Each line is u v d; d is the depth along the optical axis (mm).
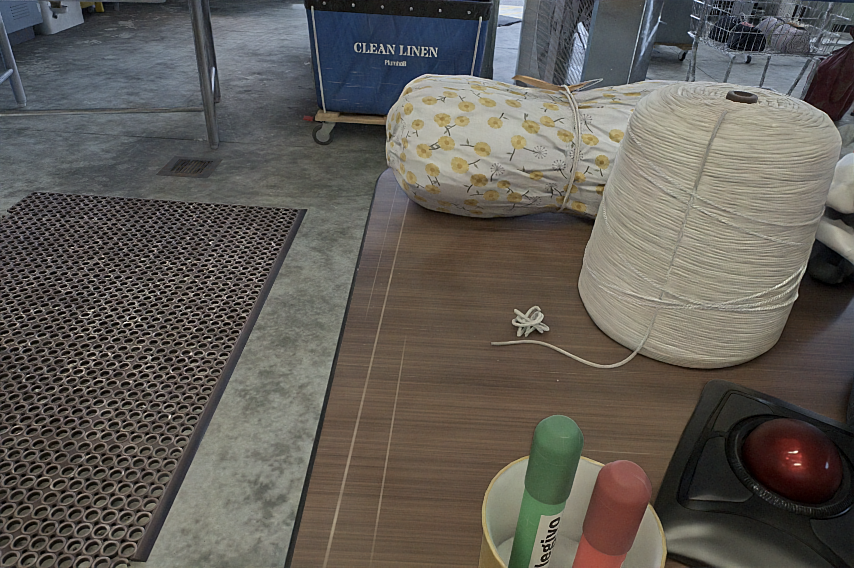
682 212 411
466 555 324
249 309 1728
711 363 453
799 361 479
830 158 394
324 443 383
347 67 2615
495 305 521
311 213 2271
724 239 406
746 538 319
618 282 462
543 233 636
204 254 1970
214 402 1425
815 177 393
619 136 569
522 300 529
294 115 3197
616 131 571
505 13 6237
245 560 1107
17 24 3991
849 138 713
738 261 411
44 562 1083
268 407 1429
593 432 403
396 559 320
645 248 437
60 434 1328
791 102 424
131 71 3721
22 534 1116
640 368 461
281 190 2423
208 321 1672
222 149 2750
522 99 596
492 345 475
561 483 260
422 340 475
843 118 3708
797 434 332
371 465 370
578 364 461
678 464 359
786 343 498
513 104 585
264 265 1928
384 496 352
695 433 373
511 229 639
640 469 238
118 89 3406
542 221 659
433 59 2586
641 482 233
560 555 323
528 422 408
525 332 483
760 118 394
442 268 566
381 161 2733
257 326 1684
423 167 587
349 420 400
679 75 4403
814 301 554
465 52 2562
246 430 1366
